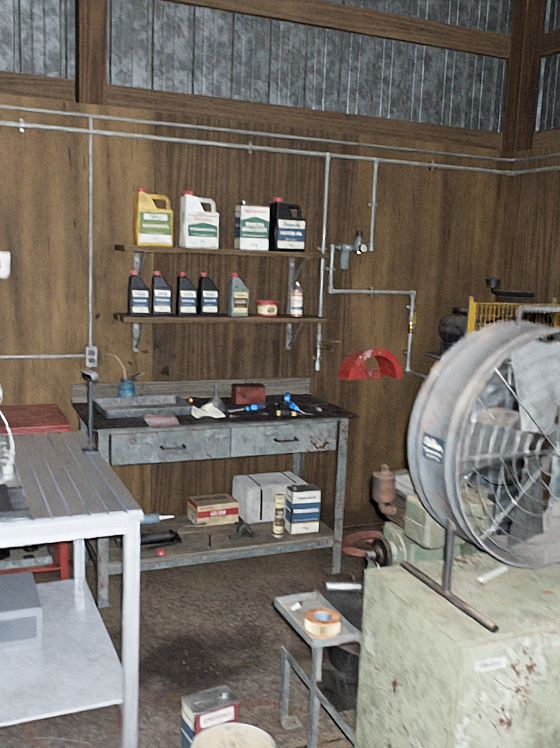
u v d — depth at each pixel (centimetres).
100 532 237.0
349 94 458.9
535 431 188.9
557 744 181.5
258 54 433.0
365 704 205.4
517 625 176.1
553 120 483.5
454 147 471.7
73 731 272.7
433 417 180.8
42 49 388.6
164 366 421.7
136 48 406.5
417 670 181.4
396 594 189.9
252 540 401.9
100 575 364.0
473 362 178.6
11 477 267.6
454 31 475.5
